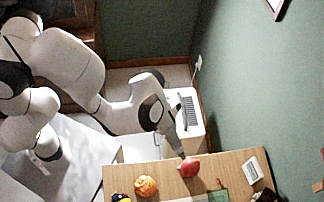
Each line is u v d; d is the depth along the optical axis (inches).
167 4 72.05
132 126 28.24
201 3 72.21
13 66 17.63
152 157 76.00
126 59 89.56
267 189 33.31
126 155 75.79
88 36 55.96
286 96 35.38
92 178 40.22
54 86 67.55
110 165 39.07
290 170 34.70
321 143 27.46
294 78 32.89
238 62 51.91
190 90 64.76
